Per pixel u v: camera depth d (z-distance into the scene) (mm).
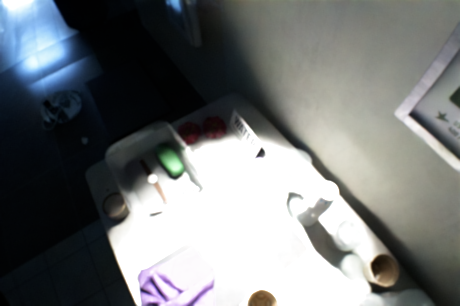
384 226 773
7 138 1917
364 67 547
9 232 1482
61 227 1516
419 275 720
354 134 691
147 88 2158
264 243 768
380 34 469
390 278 650
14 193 1641
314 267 729
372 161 681
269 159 932
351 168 781
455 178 471
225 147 964
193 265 723
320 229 790
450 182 487
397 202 668
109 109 2038
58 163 1777
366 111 610
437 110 433
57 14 3028
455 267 565
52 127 1946
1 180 1699
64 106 2088
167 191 871
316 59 669
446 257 584
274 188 870
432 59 403
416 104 460
